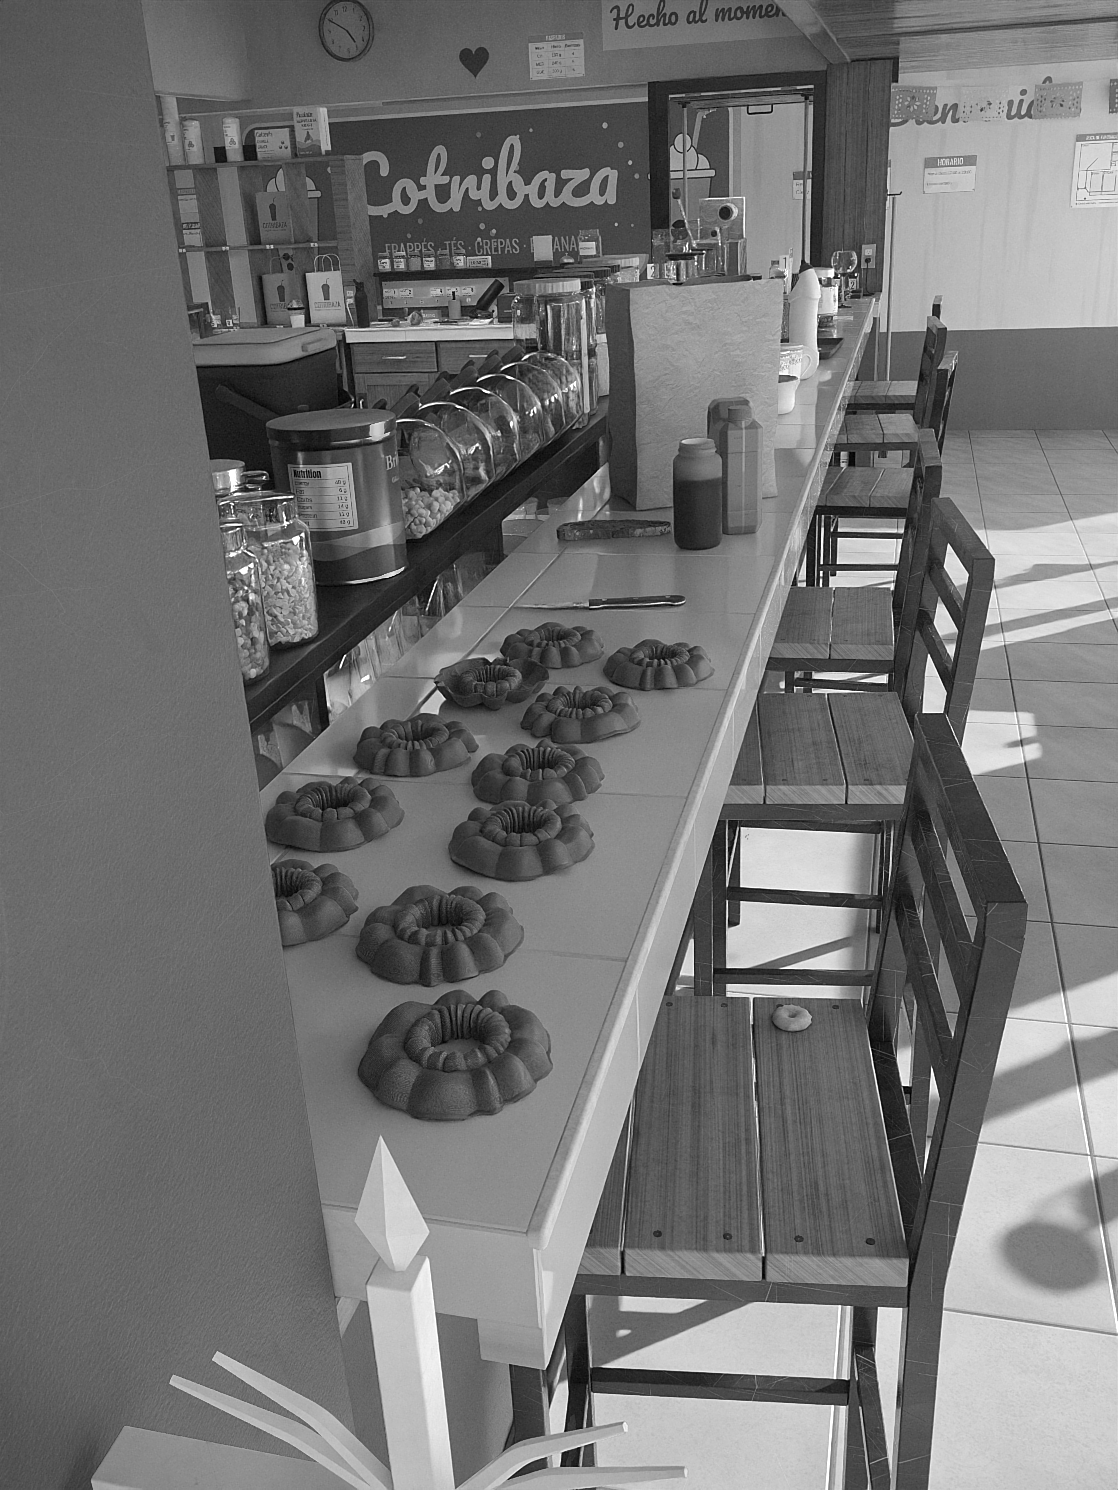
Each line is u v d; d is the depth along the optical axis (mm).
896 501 3496
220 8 7110
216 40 7087
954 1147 1018
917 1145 2109
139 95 511
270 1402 684
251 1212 652
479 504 2225
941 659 1931
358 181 7374
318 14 7238
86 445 489
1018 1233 2163
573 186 8592
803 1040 1332
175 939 568
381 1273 440
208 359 2959
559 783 1207
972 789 1102
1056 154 7875
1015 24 5316
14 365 448
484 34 7077
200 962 590
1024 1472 1769
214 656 589
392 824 1180
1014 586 5422
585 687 1485
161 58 6587
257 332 3146
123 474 513
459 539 2059
